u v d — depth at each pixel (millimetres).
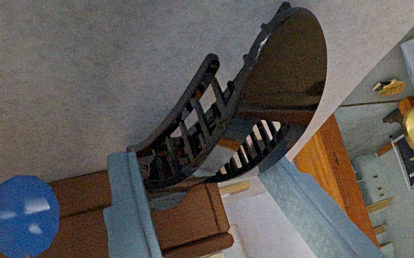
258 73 79
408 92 2485
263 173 136
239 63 112
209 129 89
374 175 4921
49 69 67
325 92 175
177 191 137
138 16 67
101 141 120
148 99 107
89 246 136
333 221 112
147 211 81
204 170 94
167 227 165
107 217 73
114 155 93
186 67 99
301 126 113
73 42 63
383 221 5520
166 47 84
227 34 92
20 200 57
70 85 77
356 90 2065
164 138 102
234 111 80
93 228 139
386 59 1719
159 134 98
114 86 89
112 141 125
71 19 56
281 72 86
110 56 75
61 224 129
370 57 149
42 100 76
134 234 72
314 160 549
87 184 142
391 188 5035
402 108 2682
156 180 103
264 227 487
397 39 138
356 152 4489
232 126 83
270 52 78
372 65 159
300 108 105
